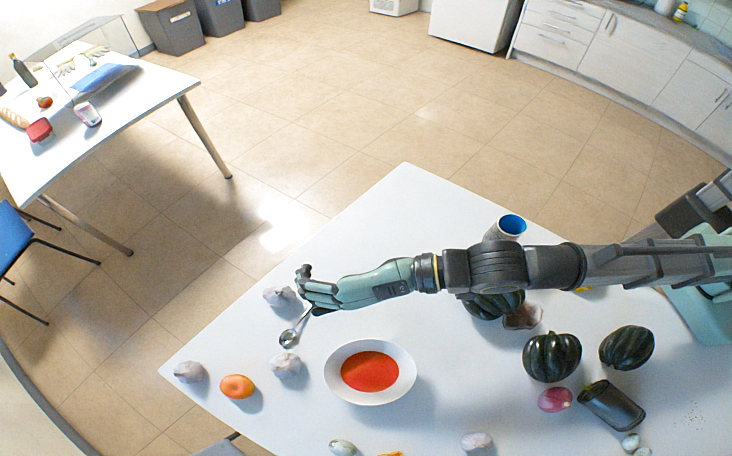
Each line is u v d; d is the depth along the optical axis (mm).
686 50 1393
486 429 554
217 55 2434
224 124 1966
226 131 1932
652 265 422
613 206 1668
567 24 1801
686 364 588
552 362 532
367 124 1945
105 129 988
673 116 1883
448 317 683
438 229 787
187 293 1427
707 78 1447
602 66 1940
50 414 991
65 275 1447
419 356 641
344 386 579
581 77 2190
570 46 1954
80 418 1061
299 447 538
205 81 2228
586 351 631
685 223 759
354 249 762
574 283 426
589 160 1835
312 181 1734
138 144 1905
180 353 633
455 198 831
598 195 1704
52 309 1345
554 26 1877
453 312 688
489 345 650
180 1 1979
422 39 2522
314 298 463
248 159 1814
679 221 777
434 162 1799
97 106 1066
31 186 869
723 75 1338
